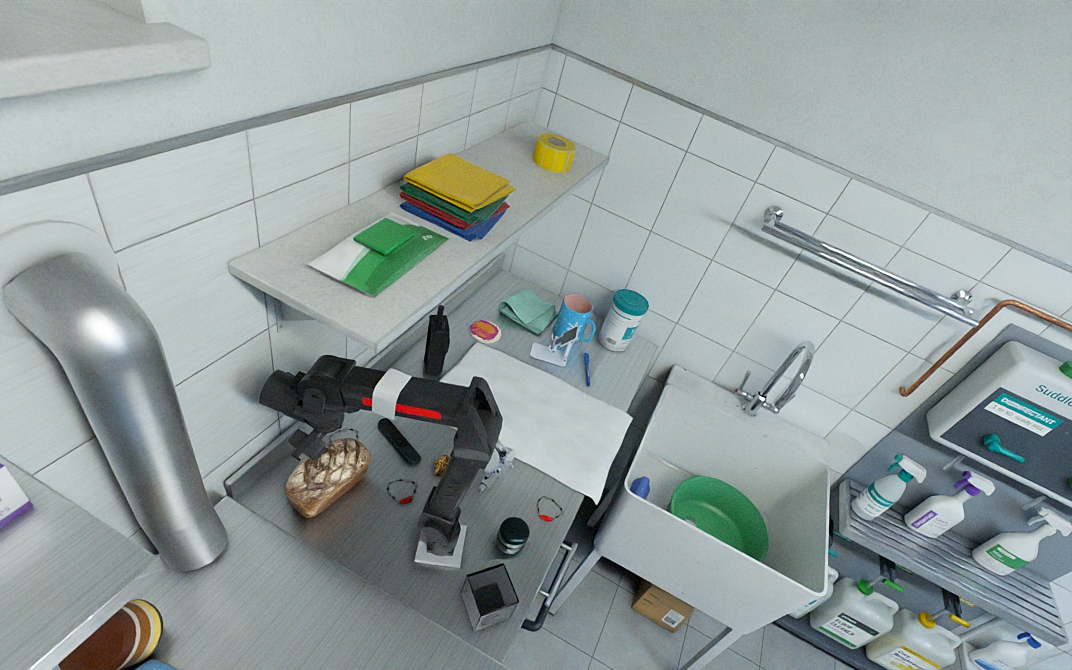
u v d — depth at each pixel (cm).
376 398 79.9
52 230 54.2
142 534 89.1
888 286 130.5
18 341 57.1
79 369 55.9
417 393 79.9
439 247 94.7
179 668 76.4
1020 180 120.2
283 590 87.2
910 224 132.9
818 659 212.5
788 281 152.7
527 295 174.0
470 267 92.8
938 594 192.2
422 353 147.8
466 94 115.5
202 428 90.0
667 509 168.3
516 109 141.9
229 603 83.8
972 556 169.1
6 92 43.0
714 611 153.6
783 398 144.2
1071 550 162.6
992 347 140.3
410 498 115.6
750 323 164.4
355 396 80.6
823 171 134.1
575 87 146.8
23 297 52.8
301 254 83.2
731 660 202.6
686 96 137.7
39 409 62.8
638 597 203.3
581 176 133.6
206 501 82.8
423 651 86.3
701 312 169.0
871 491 163.4
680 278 165.4
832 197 136.5
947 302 133.0
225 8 60.7
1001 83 112.7
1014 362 130.5
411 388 80.6
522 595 107.3
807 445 170.3
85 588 46.6
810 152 133.5
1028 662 193.6
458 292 161.8
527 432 137.3
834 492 183.0
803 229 143.5
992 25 108.5
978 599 159.2
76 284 54.6
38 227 52.9
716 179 145.3
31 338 57.4
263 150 74.1
